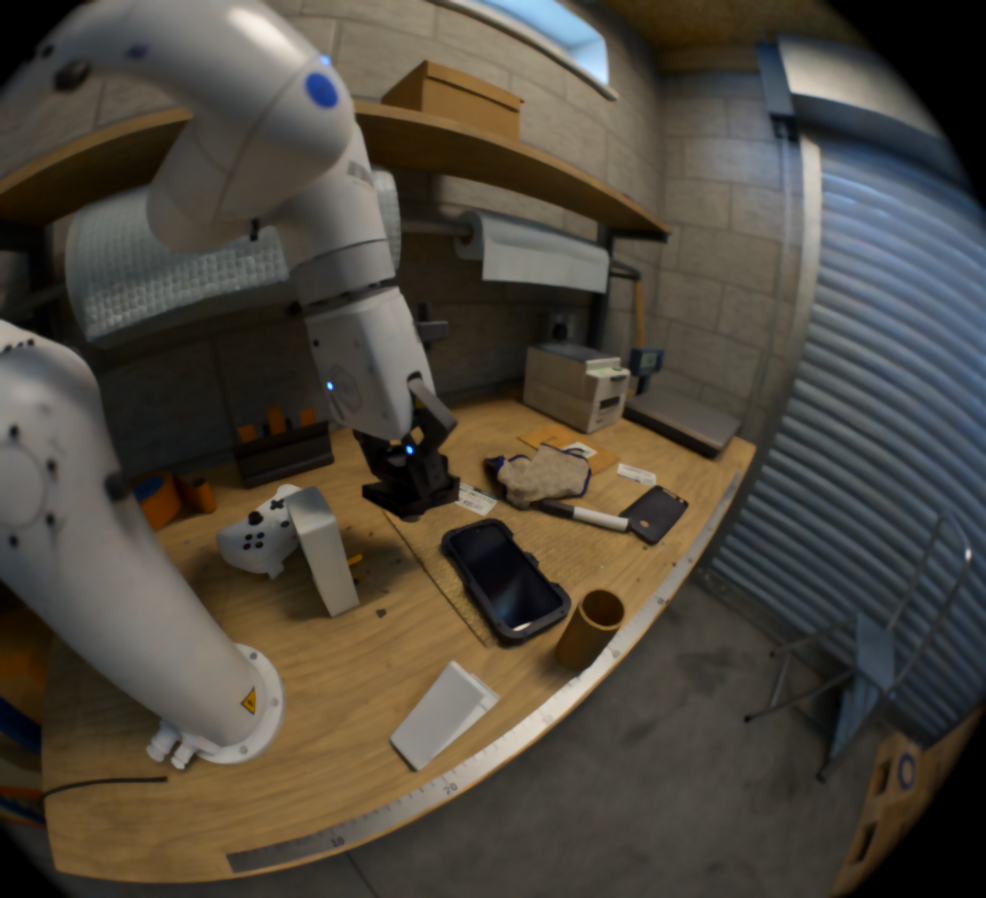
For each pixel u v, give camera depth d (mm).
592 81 525
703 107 577
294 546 356
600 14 356
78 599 70
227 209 101
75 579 69
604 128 659
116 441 397
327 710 218
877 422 490
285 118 66
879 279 332
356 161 148
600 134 665
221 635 180
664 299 1187
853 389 561
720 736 652
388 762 185
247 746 165
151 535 129
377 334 196
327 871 371
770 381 890
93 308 283
